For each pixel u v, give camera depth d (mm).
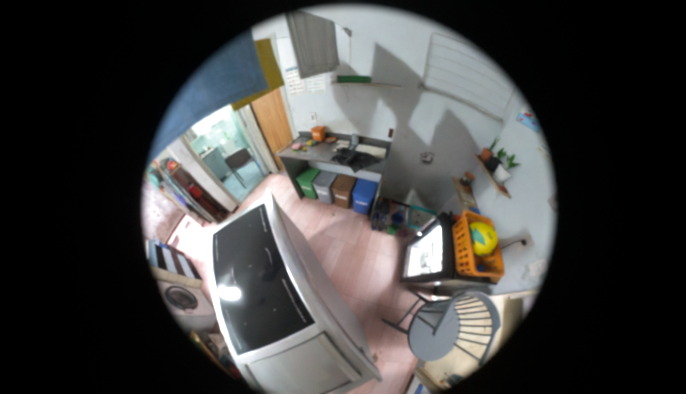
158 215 920
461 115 647
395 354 710
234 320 309
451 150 925
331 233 1557
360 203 1523
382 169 932
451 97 576
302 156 1063
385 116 939
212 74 95
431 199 1515
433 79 538
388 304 1052
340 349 301
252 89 221
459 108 614
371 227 1576
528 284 198
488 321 678
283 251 543
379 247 1444
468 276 476
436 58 397
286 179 2212
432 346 463
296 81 822
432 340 494
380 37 396
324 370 235
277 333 318
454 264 534
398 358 676
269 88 512
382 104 858
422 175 1292
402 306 1027
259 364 204
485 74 292
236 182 2236
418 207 1682
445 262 554
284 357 252
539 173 236
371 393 419
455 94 542
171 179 653
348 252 1410
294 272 487
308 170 1672
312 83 826
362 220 1676
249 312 351
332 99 937
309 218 1690
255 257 513
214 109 154
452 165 1034
